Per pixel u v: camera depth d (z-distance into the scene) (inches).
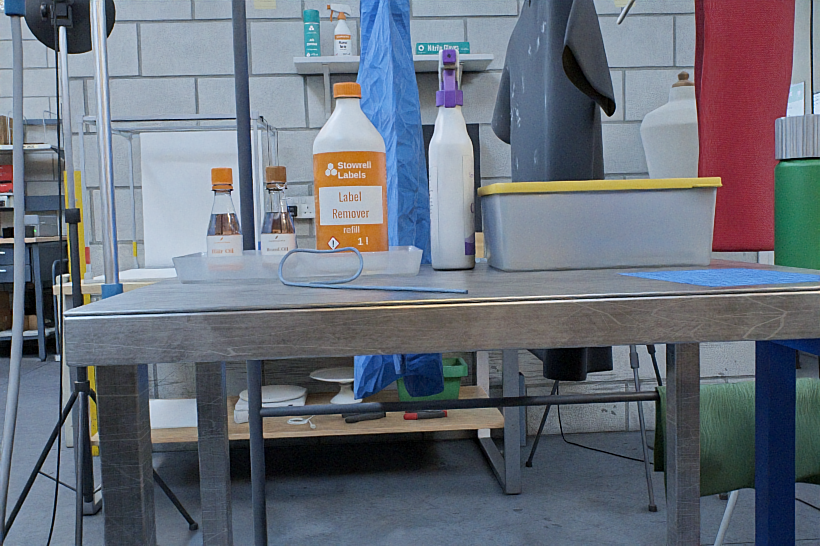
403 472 120.41
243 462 127.71
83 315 25.21
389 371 50.10
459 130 38.85
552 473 117.98
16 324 48.09
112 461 26.77
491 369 136.77
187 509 107.37
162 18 129.74
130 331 25.28
